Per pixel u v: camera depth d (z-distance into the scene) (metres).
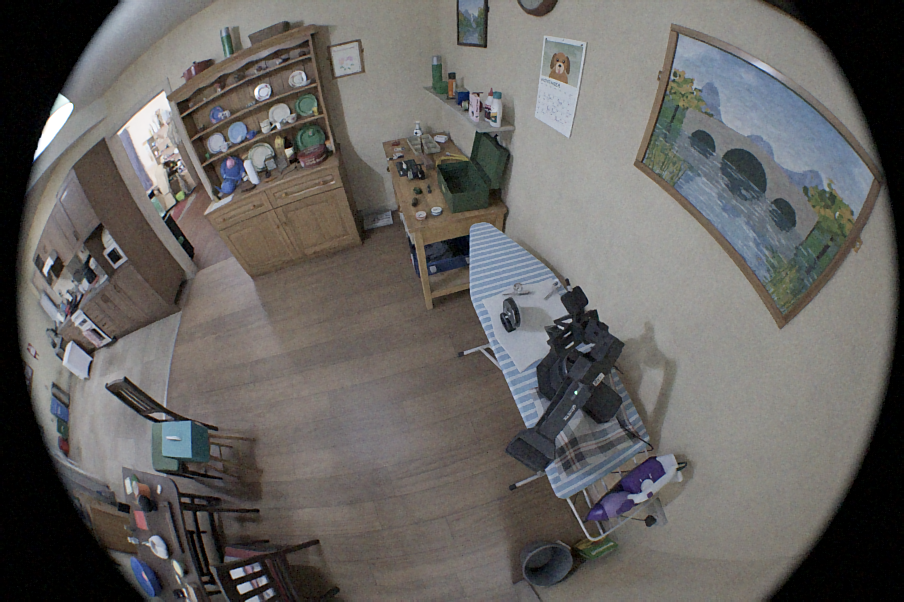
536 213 1.209
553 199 1.043
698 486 0.463
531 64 0.818
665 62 0.340
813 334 0.177
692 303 0.525
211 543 0.704
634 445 0.632
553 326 0.607
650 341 0.702
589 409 0.709
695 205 0.446
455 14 1.165
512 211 1.446
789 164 0.176
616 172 0.673
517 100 1.020
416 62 1.673
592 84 0.606
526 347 0.863
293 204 1.835
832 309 0.127
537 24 0.663
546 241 1.196
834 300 0.122
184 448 0.688
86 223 0.619
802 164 0.145
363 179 2.373
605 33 0.452
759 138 0.223
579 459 0.630
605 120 0.629
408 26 1.403
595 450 0.641
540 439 0.492
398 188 1.594
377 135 2.085
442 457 1.369
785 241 0.234
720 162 0.341
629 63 0.446
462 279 1.918
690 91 0.330
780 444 0.214
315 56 1.270
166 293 1.738
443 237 1.505
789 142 0.156
